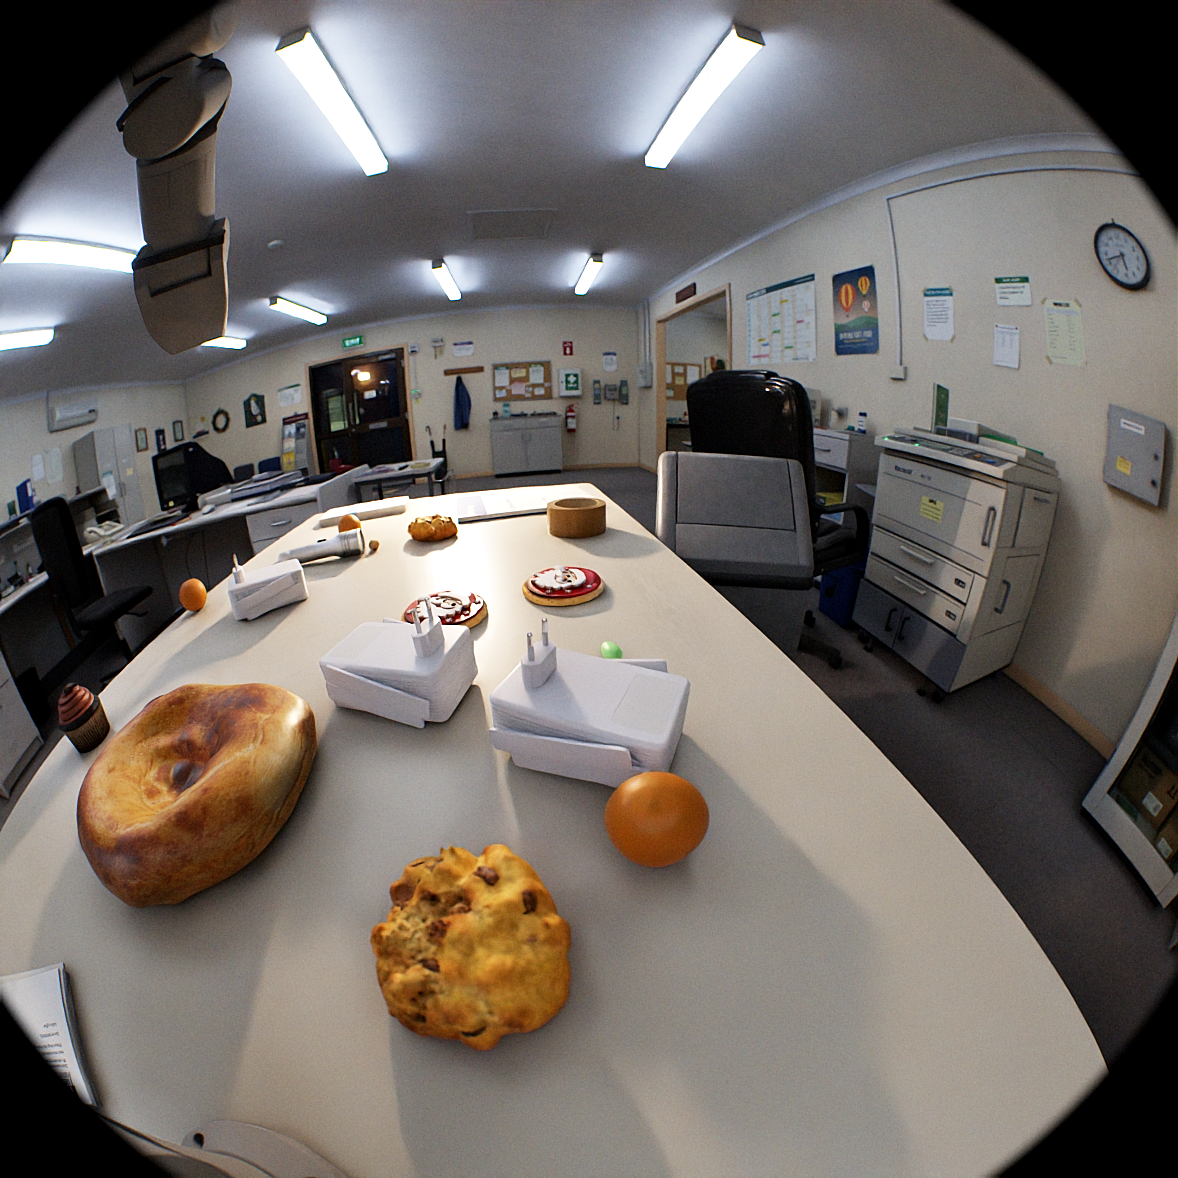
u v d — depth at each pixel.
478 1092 0.090
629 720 0.239
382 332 5.181
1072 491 0.924
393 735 0.290
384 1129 0.064
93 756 0.206
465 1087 0.091
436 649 0.308
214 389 4.774
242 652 0.392
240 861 0.155
